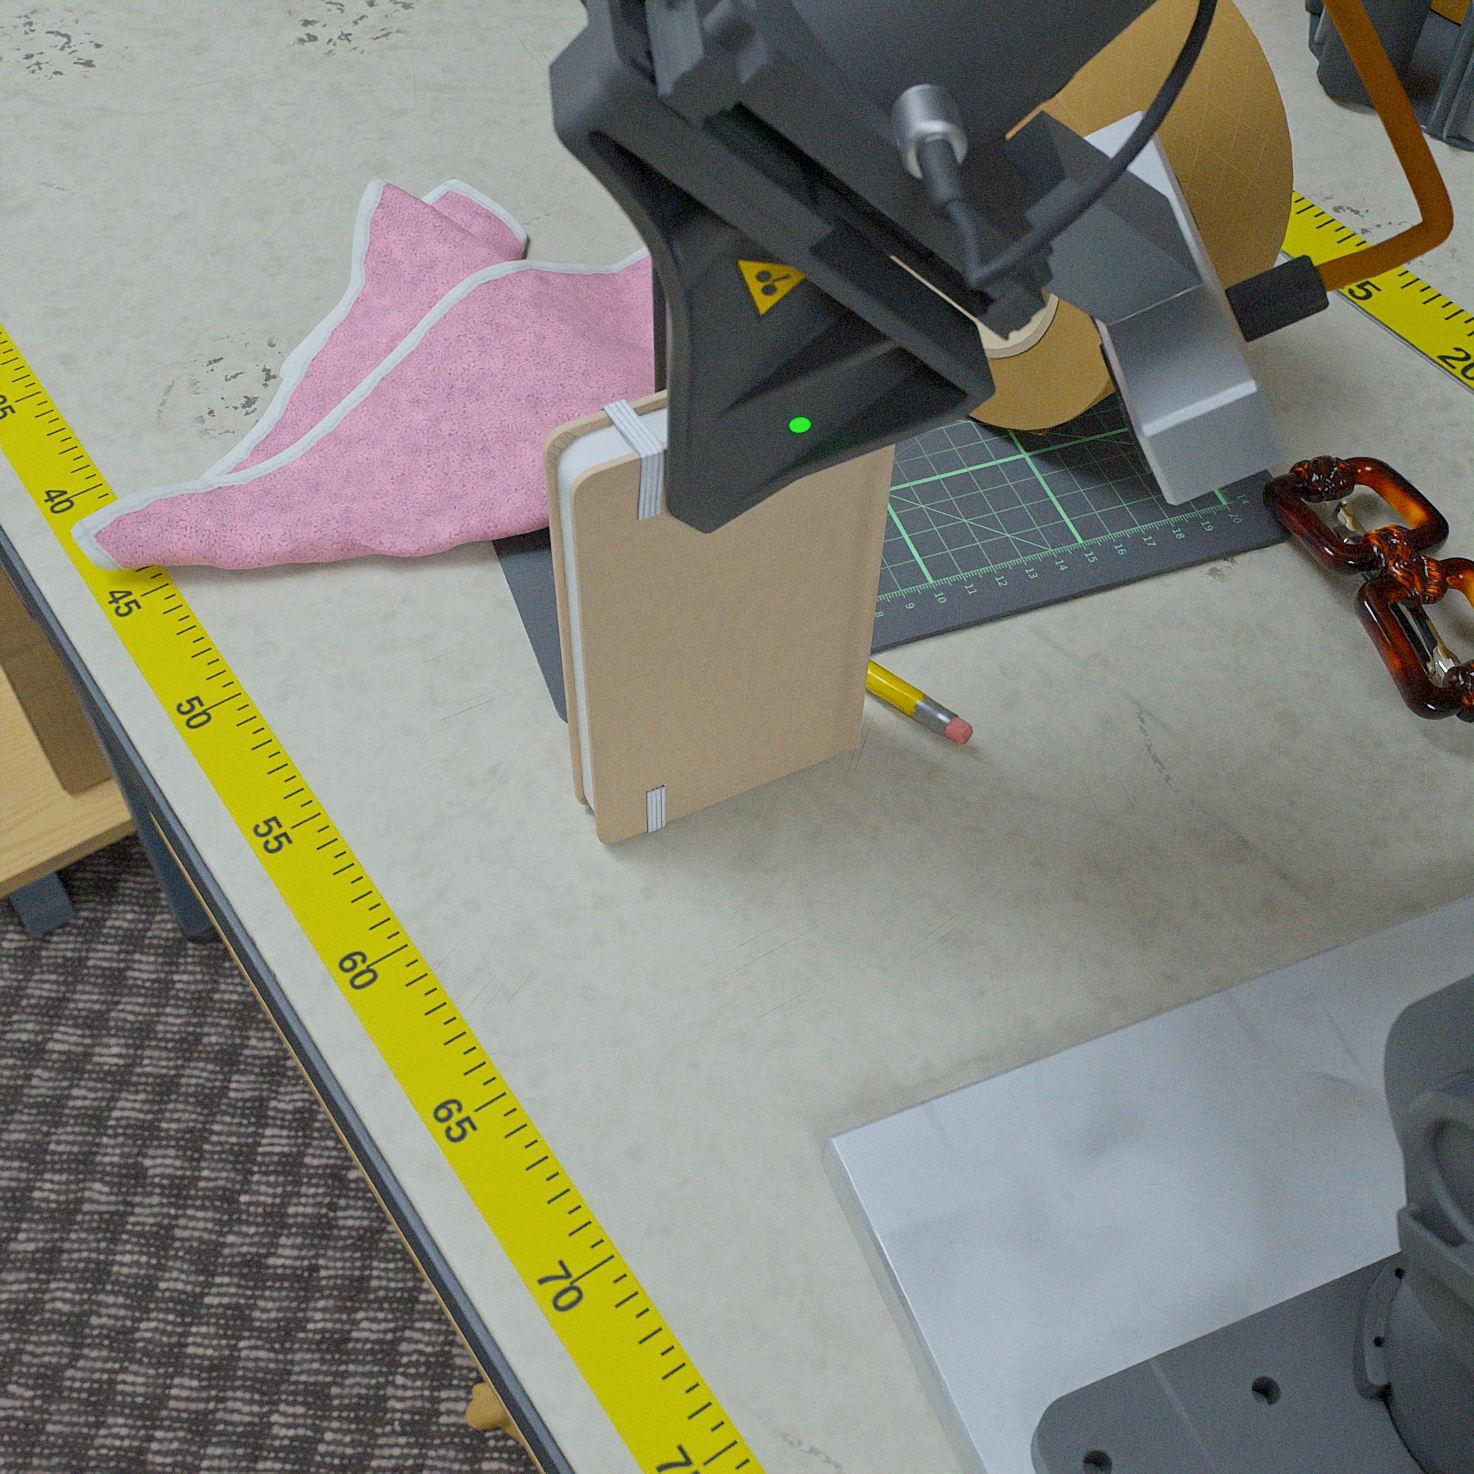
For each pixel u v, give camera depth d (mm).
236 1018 1462
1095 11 297
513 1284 419
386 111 690
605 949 472
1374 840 496
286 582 547
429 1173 435
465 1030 457
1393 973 452
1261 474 576
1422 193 356
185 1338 1307
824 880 486
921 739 515
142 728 513
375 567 551
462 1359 1301
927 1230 410
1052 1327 398
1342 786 507
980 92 305
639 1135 441
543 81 703
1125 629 540
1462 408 600
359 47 715
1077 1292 402
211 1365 1296
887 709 521
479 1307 416
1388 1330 376
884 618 537
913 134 298
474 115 689
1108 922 479
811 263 315
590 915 478
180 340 611
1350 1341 387
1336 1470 371
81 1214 1362
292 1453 1261
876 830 496
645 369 579
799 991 466
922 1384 407
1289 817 500
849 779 506
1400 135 355
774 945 474
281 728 514
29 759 1502
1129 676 530
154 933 1508
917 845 493
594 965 469
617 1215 429
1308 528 536
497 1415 1243
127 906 1523
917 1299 401
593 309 596
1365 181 672
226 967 1489
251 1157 1391
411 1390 1288
